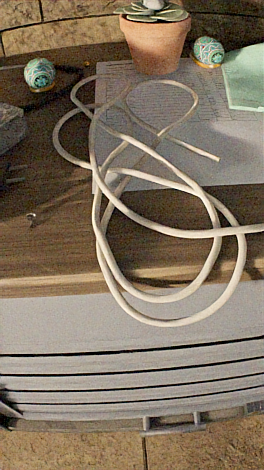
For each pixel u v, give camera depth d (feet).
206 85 1.566
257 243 1.007
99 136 1.339
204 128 1.350
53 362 2.249
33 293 1.007
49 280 0.968
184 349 2.237
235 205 1.099
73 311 1.198
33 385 2.605
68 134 1.359
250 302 1.237
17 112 1.276
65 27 1.860
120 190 1.128
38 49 1.951
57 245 1.030
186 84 1.573
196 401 3.006
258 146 1.276
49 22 1.842
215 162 1.224
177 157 1.245
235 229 0.986
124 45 1.900
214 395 2.966
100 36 1.926
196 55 1.616
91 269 0.976
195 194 1.121
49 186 1.183
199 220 1.067
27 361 2.241
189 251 1.000
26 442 3.151
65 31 1.880
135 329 1.335
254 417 3.239
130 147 1.289
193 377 2.619
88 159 1.259
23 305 1.152
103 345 2.137
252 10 1.794
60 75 1.690
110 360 2.254
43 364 2.268
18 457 3.037
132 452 3.096
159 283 1.003
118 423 3.145
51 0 1.706
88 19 1.840
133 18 1.409
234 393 2.973
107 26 1.879
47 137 1.355
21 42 1.899
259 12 1.804
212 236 0.995
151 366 2.391
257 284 1.143
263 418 3.221
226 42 1.922
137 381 2.610
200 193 1.087
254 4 1.757
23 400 2.852
